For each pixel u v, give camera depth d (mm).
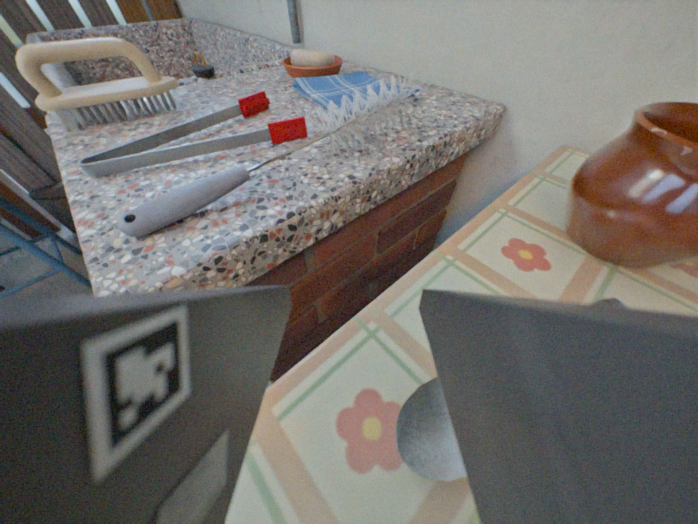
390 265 516
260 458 128
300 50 473
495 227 239
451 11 388
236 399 55
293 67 455
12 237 864
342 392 148
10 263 1223
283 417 140
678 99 278
